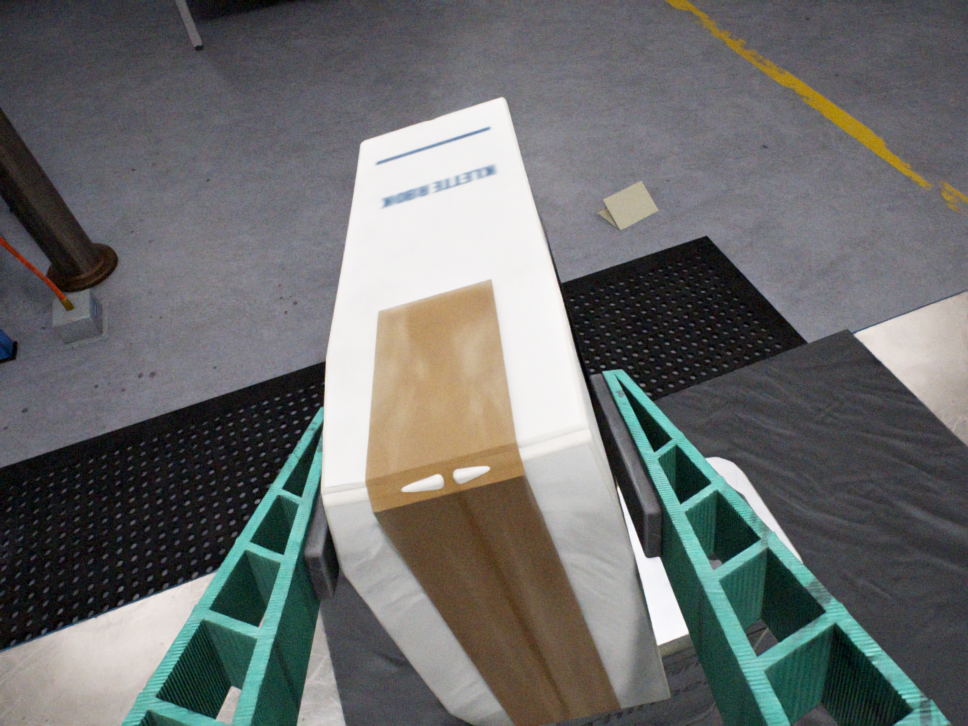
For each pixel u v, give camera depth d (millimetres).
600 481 75
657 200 2097
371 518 76
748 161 2188
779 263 1883
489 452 72
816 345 550
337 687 410
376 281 106
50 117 2705
